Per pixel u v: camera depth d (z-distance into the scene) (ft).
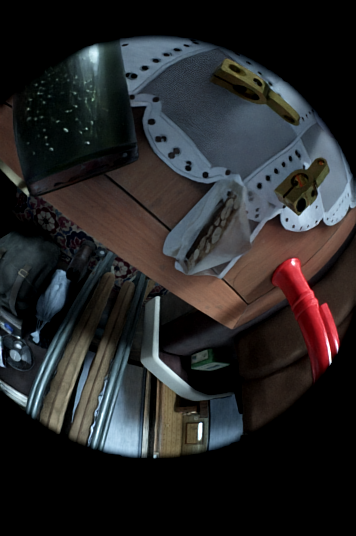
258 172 0.362
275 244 0.500
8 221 2.115
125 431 3.117
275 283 0.583
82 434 0.586
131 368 5.654
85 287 2.023
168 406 7.374
